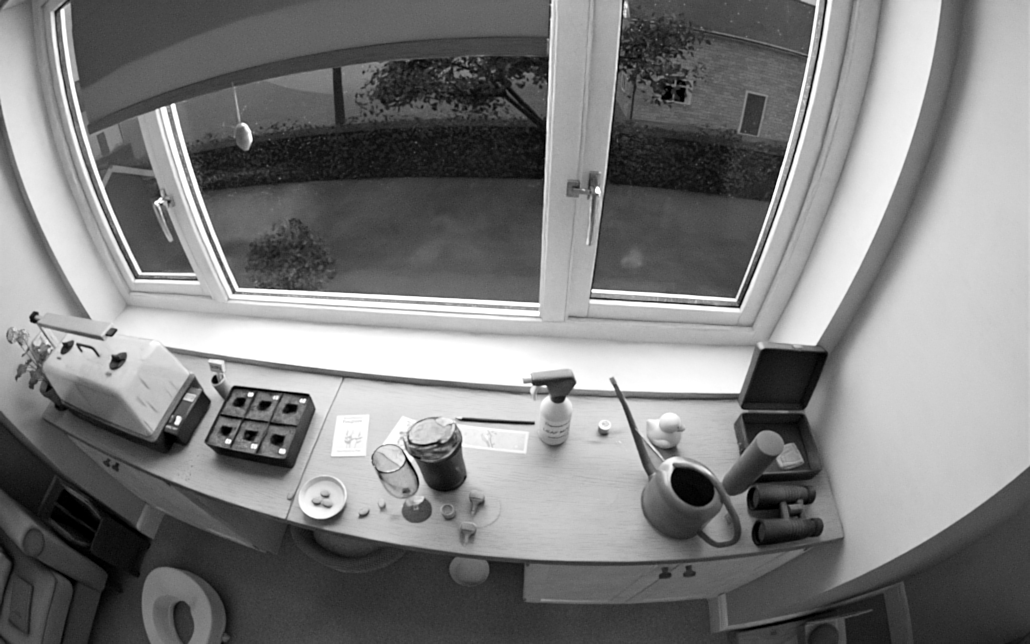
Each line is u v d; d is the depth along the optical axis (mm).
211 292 1038
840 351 783
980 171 371
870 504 588
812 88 616
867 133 591
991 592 519
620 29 602
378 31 431
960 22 304
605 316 1029
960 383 428
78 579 662
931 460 460
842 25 504
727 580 929
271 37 423
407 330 1068
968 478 367
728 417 891
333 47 443
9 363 595
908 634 777
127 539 986
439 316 1039
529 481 777
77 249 851
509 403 924
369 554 1205
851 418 712
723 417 892
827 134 654
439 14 418
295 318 1082
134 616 828
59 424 708
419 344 1030
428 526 693
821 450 799
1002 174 326
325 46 441
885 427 600
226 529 1010
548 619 1138
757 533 655
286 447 750
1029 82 218
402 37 438
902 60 442
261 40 424
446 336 1055
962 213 426
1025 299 304
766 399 864
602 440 852
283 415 811
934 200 490
